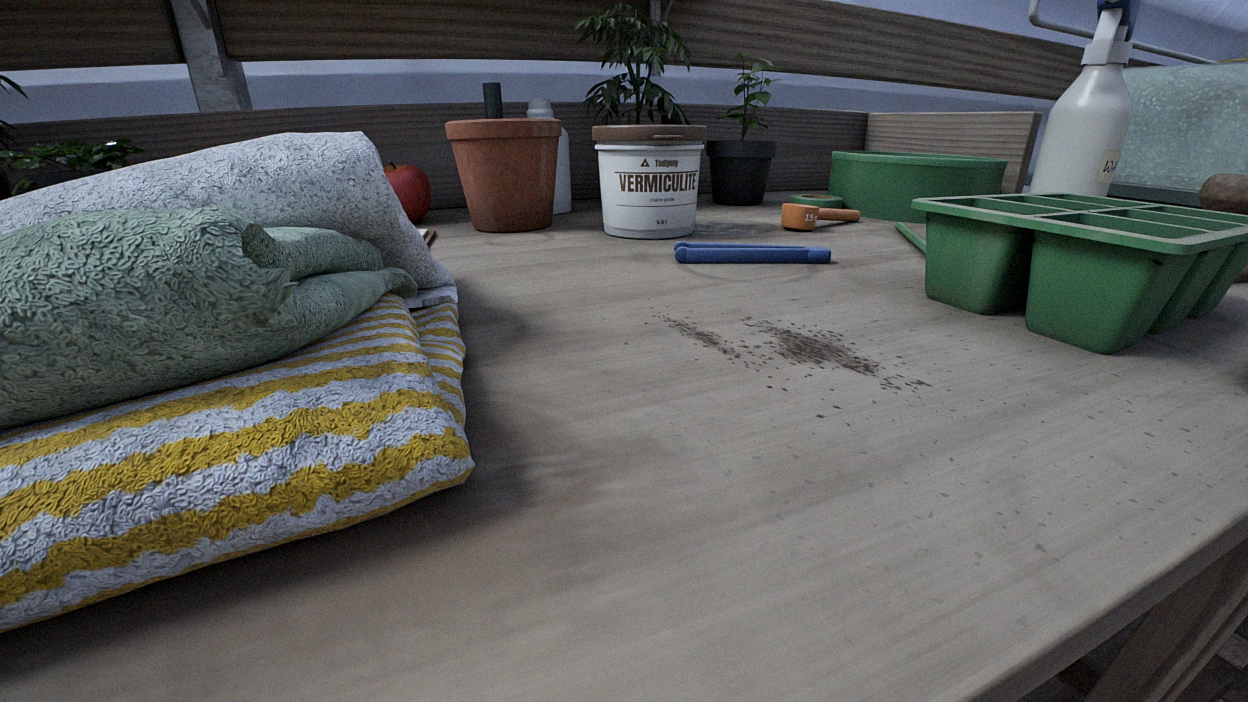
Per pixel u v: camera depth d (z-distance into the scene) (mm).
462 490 130
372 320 161
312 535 106
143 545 86
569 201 575
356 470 102
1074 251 203
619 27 523
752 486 131
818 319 247
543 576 105
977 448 144
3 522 78
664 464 140
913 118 721
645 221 420
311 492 98
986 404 168
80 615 90
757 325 240
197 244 92
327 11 557
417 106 576
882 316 251
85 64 499
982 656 85
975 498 124
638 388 182
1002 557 106
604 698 81
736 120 725
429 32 604
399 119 575
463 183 459
